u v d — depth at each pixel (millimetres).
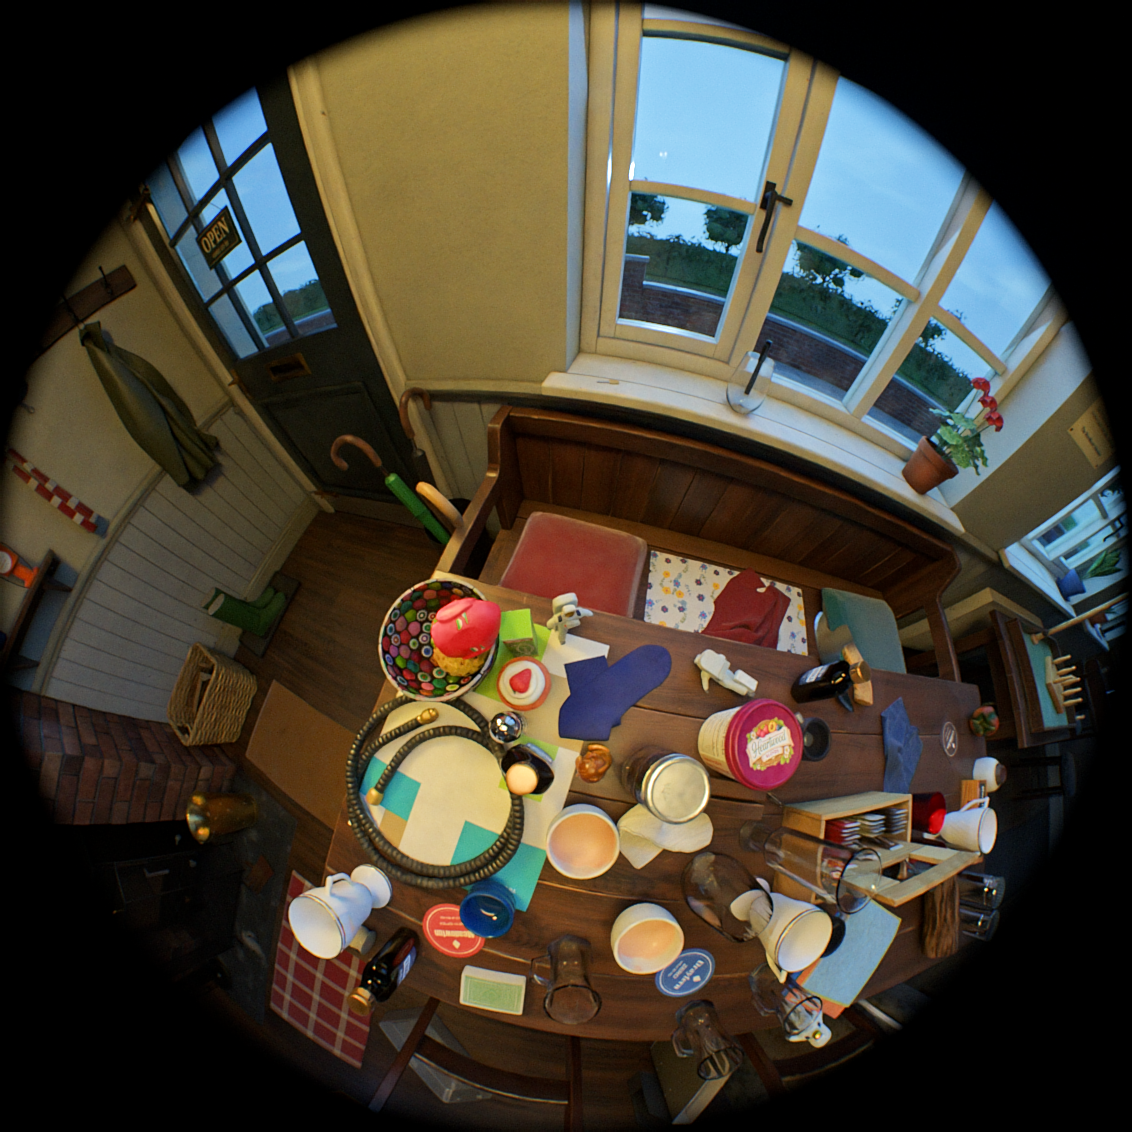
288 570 1362
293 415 870
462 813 314
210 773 639
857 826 216
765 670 408
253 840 631
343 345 591
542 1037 333
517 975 188
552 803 326
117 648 441
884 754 304
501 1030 346
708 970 174
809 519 669
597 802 326
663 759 258
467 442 864
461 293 459
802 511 657
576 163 240
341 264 384
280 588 1297
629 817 282
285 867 612
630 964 170
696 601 781
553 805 324
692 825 295
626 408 615
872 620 619
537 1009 154
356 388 719
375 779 327
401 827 296
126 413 342
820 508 623
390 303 483
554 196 275
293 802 778
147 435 447
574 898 256
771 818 291
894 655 558
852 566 744
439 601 418
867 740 324
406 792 323
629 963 172
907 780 266
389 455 1000
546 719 384
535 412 667
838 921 139
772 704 281
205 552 885
